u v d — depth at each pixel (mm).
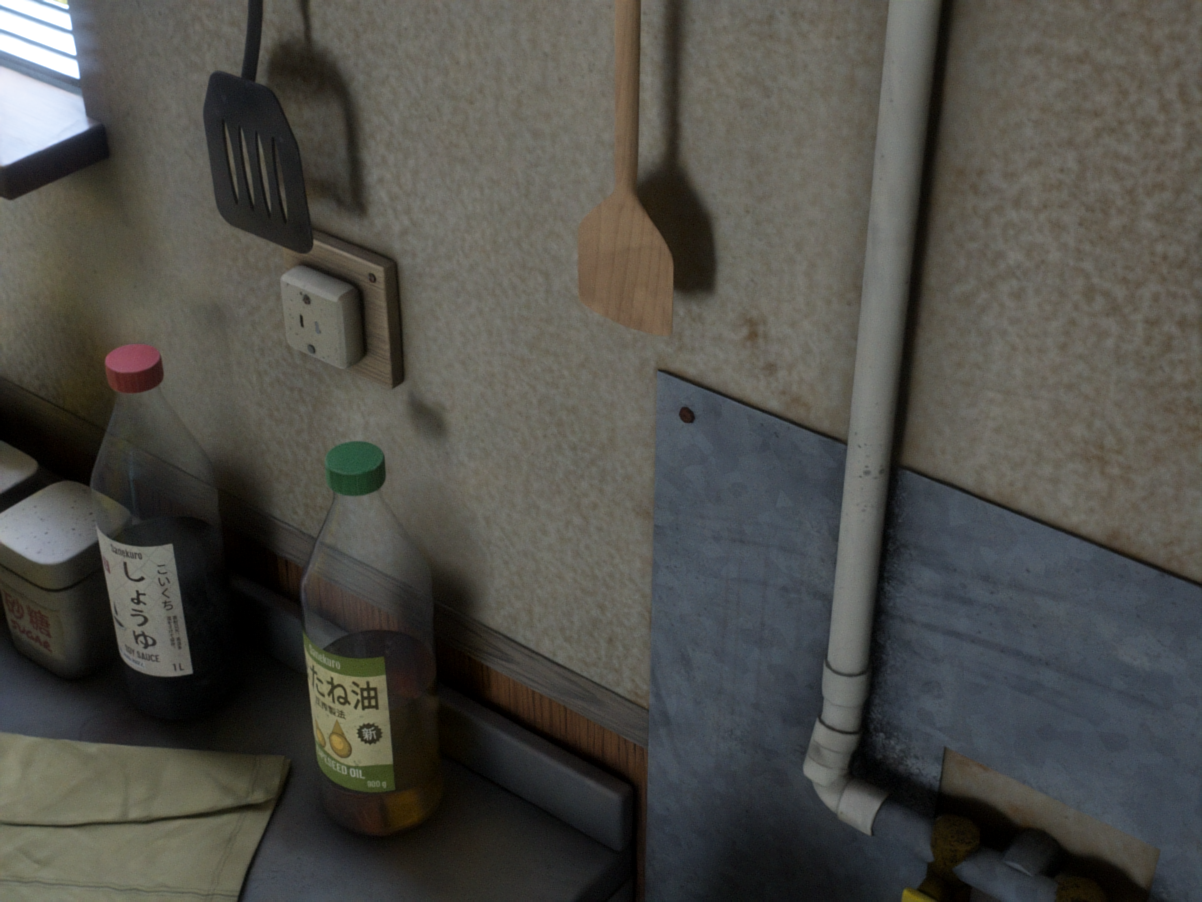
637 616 1095
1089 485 852
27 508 1316
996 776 972
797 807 1078
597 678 1146
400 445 1162
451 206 1033
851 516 917
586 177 960
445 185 1029
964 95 800
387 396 1148
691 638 1068
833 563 971
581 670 1151
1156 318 791
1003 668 931
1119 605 868
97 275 1289
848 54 827
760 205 897
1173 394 803
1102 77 756
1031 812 968
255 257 1167
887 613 963
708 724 1094
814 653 1011
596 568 1098
